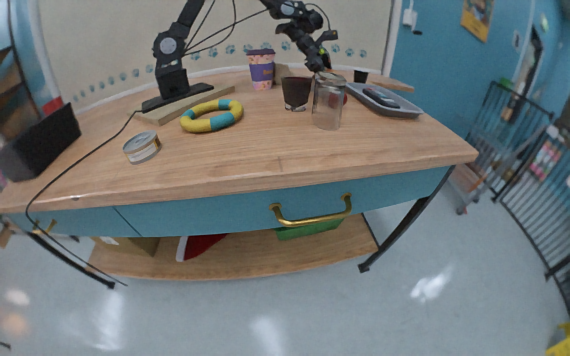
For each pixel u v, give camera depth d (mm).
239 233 728
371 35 739
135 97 620
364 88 452
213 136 264
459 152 252
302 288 754
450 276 693
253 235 723
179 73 361
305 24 441
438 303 599
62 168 211
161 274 551
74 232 250
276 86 496
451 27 624
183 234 305
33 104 376
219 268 604
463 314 509
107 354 339
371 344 524
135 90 701
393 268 795
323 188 278
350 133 273
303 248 681
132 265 553
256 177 199
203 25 602
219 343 537
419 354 435
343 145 245
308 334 588
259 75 427
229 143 247
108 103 666
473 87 948
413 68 842
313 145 243
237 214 286
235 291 732
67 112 266
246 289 743
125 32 490
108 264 526
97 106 665
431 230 948
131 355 389
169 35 292
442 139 286
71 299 458
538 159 1293
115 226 258
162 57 313
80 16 309
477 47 693
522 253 624
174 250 640
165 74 343
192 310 634
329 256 652
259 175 199
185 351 481
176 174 196
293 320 638
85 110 644
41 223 202
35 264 470
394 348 489
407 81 905
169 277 548
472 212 1019
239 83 547
